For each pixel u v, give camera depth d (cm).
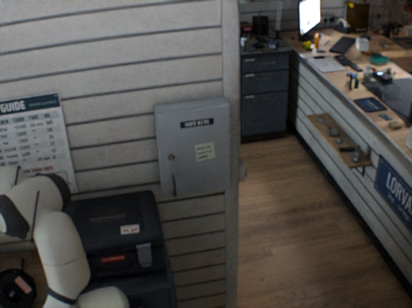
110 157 185.1
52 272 114.3
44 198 117.0
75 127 175.8
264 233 336.4
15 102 165.1
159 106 176.5
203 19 166.1
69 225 114.7
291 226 341.4
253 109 416.8
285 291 289.6
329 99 360.7
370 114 304.6
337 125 350.3
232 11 166.8
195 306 236.3
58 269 113.7
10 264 189.9
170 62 171.5
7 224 110.4
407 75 358.5
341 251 316.9
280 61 399.6
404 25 468.0
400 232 281.9
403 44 419.1
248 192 377.6
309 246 322.9
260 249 322.8
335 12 450.3
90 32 159.8
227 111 176.8
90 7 155.5
